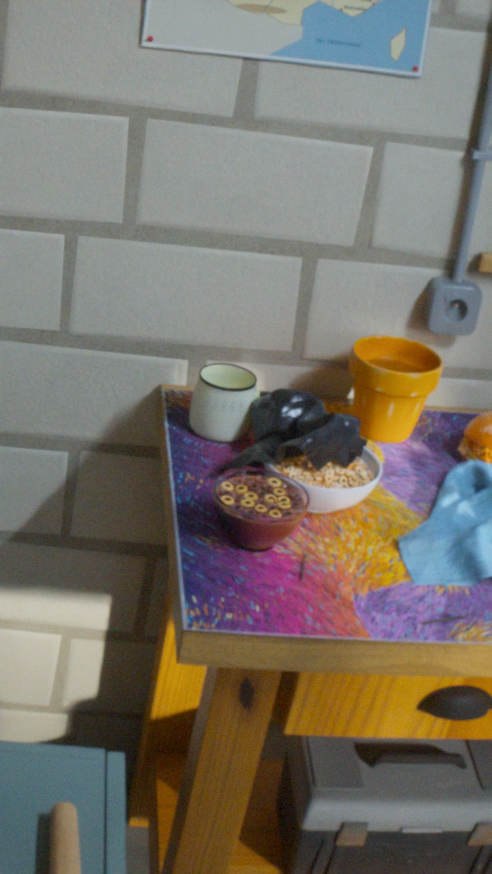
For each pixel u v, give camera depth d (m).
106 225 1.981
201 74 1.892
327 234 1.961
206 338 2.032
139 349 2.047
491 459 1.808
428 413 2.006
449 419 1.990
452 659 1.444
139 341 2.042
